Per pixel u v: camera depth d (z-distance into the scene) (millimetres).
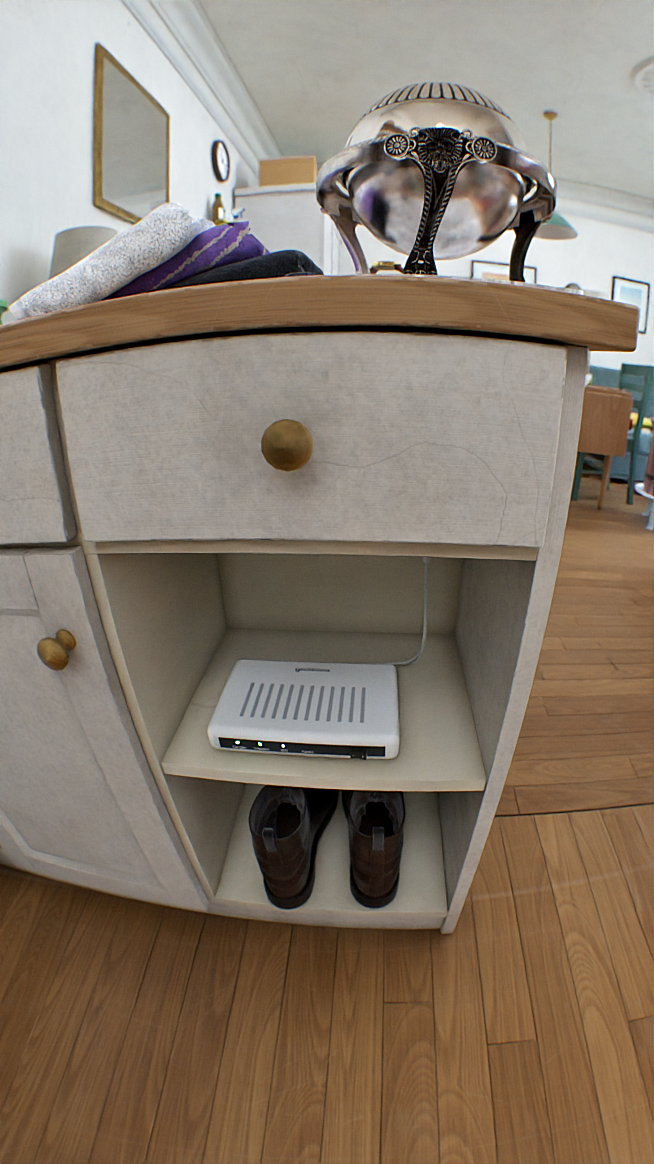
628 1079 423
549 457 300
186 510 327
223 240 302
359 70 1712
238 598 722
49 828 557
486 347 268
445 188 242
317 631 740
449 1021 537
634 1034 480
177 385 285
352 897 651
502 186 269
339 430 298
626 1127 366
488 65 1587
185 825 548
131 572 428
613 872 744
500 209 286
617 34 1158
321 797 760
